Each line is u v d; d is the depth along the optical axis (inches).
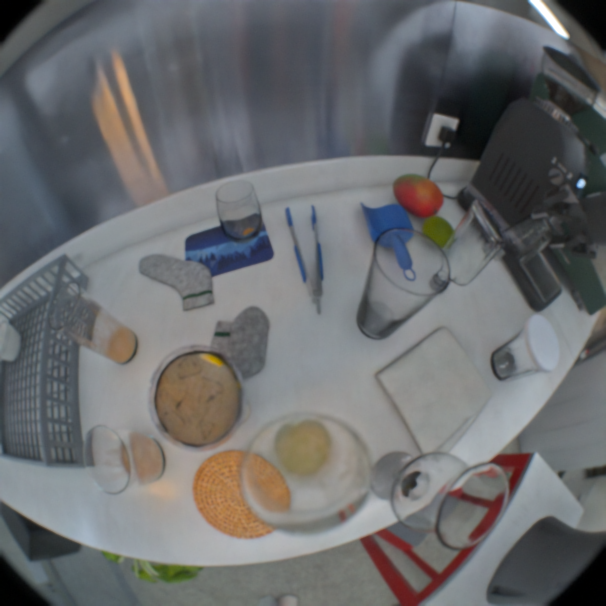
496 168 13.91
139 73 7.34
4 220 8.14
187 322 13.97
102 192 12.62
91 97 6.84
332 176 18.67
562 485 6.82
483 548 6.48
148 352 12.93
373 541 17.35
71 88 5.42
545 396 10.53
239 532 7.95
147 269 15.67
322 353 13.07
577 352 11.73
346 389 12.07
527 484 8.29
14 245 10.39
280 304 14.58
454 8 5.19
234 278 15.53
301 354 13.05
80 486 7.80
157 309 14.40
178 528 7.84
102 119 8.49
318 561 27.73
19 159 6.13
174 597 18.12
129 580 17.63
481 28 6.05
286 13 6.85
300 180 18.20
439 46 8.88
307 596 22.38
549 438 26.34
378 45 9.33
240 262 16.14
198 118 11.59
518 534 6.04
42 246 12.63
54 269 14.84
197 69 8.74
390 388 11.54
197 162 14.29
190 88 9.65
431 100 13.54
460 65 10.10
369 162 18.20
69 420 10.03
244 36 7.75
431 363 12.19
